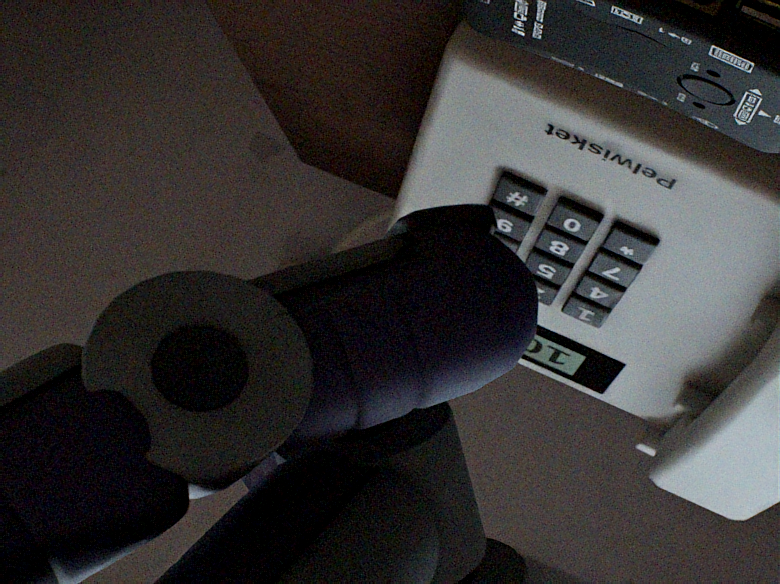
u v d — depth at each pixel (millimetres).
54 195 830
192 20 841
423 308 134
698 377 588
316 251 804
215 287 130
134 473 125
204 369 128
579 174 500
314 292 134
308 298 133
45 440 123
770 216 473
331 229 806
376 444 148
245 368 128
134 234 819
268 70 652
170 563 781
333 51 585
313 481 143
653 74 394
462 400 779
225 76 831
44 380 126
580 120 472
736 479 567
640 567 750
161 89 835
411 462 147
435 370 136
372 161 729
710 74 377
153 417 126
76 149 834
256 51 631
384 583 138
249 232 811
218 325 129
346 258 137
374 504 142
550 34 399
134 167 827
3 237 829
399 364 134
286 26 579
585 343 604
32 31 853
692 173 471
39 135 839
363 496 142
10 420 124
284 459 150
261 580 130
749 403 512
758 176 464
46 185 832
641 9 362
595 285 553
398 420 152
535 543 759
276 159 818
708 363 575
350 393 133
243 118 825
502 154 509
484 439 773
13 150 839
